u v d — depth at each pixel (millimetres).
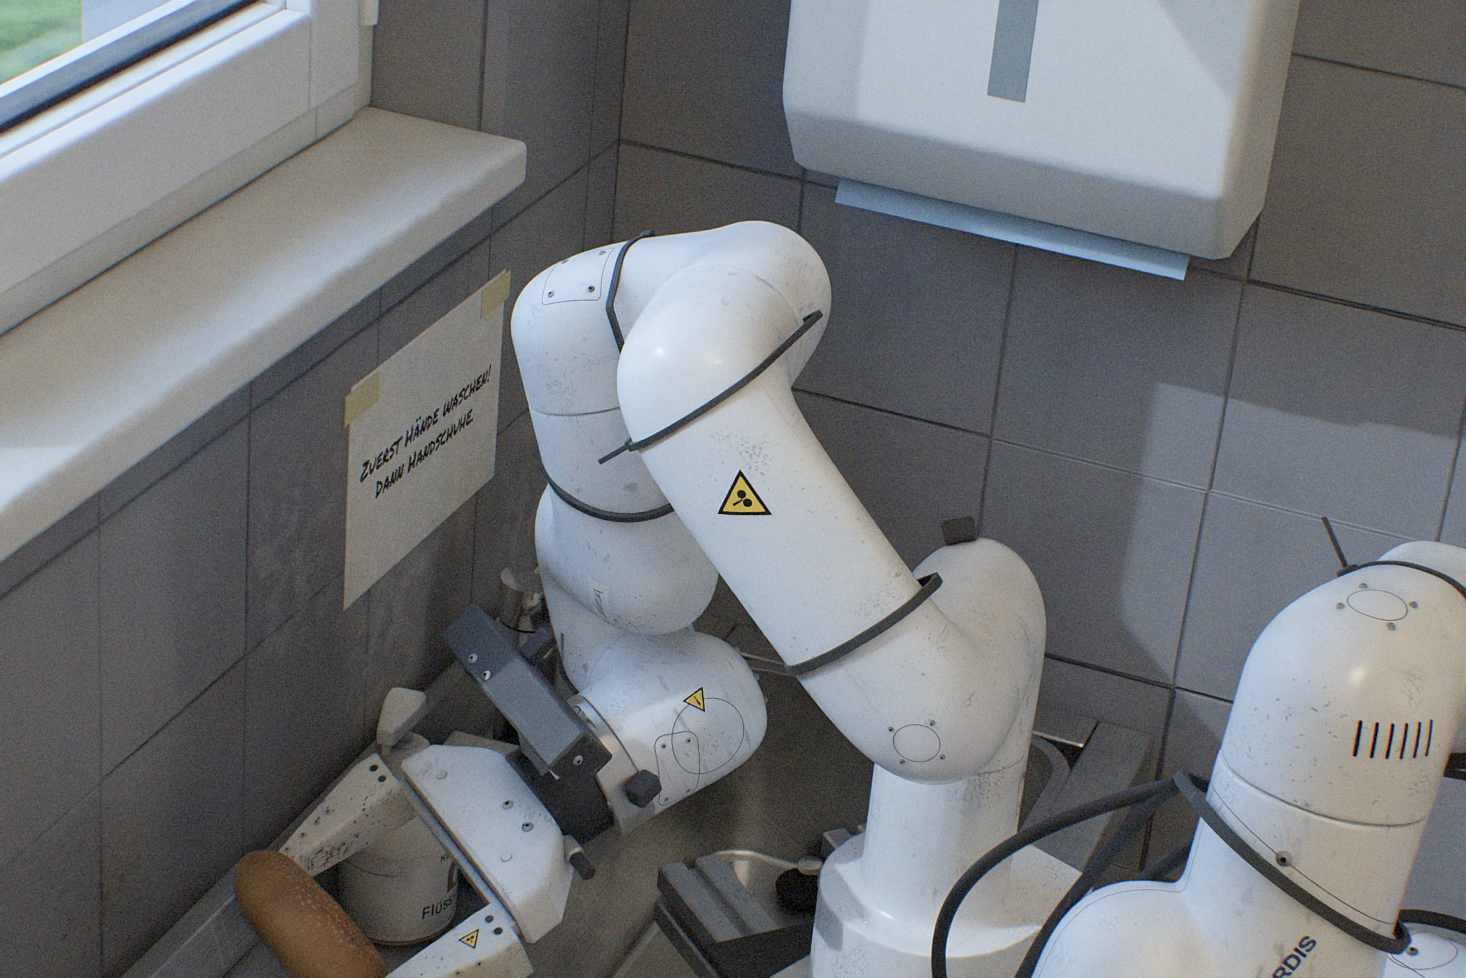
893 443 2096
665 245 1523
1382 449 1968
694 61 2035
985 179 1871
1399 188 1895
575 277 1530
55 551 1489
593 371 1528
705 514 1435
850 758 2135
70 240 1555
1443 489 1964
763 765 2162
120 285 1629
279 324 1616
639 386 1423
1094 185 1835
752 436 1414
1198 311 1976
